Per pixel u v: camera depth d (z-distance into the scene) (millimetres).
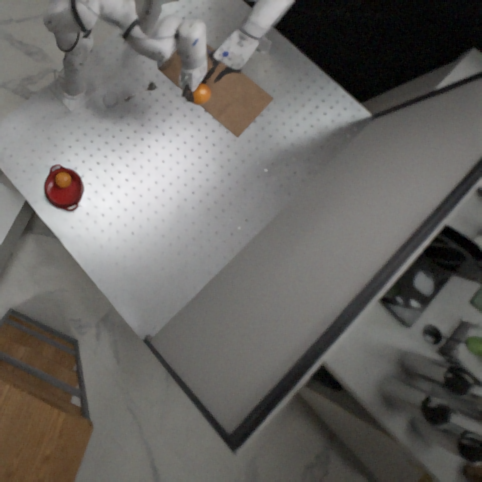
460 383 1064
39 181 1474
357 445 1639
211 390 835
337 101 1566
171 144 1514
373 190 1051
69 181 1403
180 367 1015
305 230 1152
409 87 1679
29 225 2167
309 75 1593
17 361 1319
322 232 1064
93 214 1441
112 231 1424
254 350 842
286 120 1541
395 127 1305
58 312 2046
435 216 747
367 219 950
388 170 1084
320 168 1488
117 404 1932
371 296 708
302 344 746
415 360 1132
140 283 1376
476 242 1199
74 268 2105
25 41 2477
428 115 1194
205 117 1544
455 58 1532
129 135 1524
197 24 875
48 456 1033
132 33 914
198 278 1381
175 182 1474
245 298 1071
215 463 1865
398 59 1712
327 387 1551
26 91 2384
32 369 1312
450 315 1205
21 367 1314
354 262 843
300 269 985
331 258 923
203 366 938
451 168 871
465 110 1048
